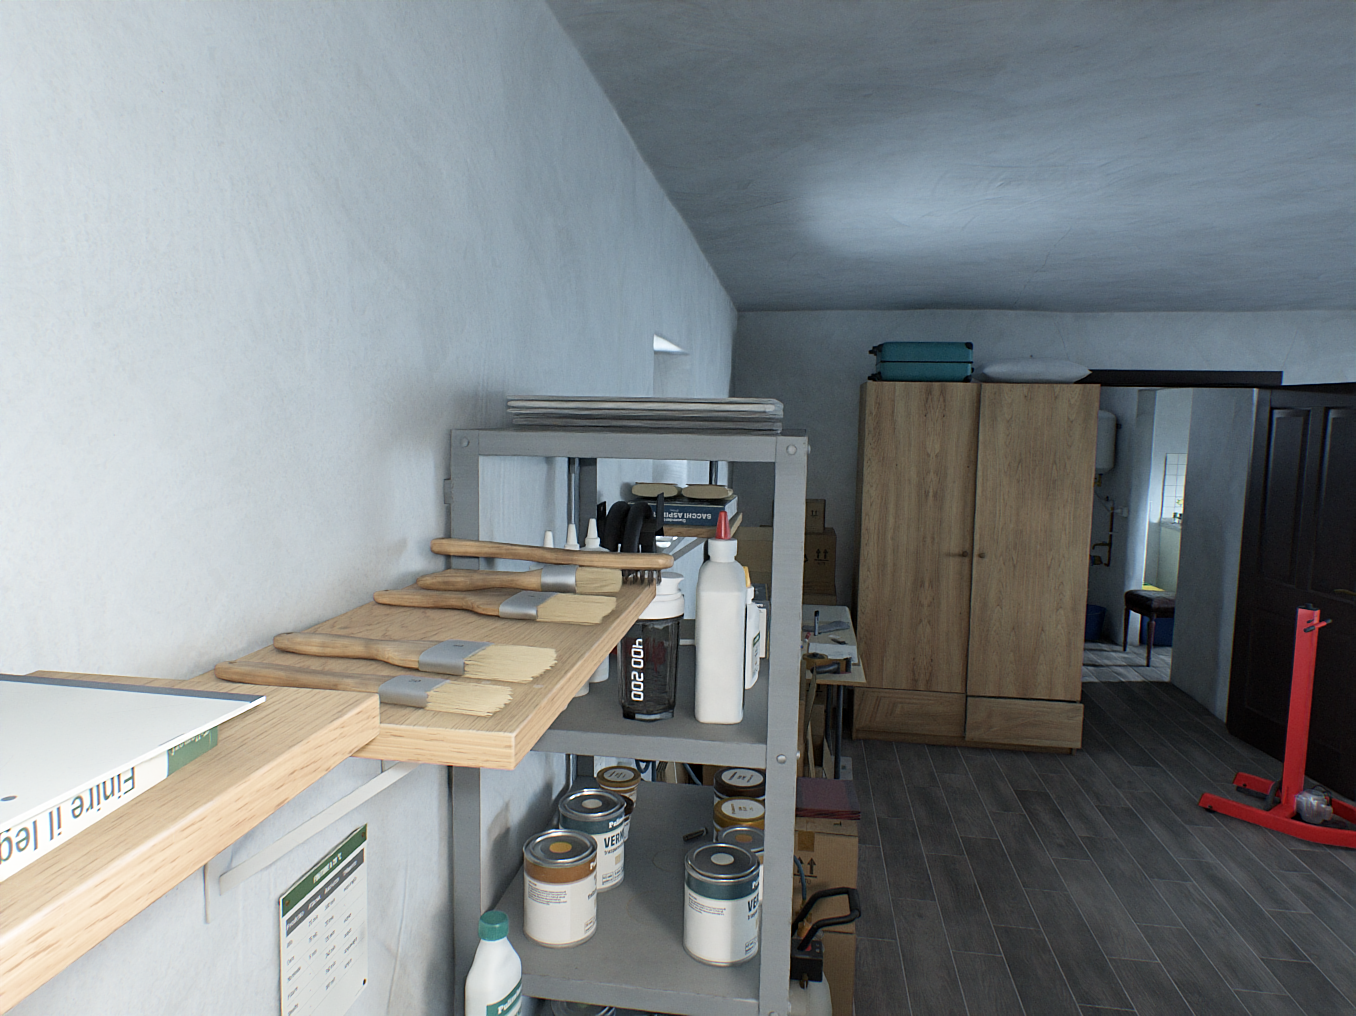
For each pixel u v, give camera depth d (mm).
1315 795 4003
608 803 1347
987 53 1566
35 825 277
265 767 354
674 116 1931
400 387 956
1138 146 2063
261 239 697
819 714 4296
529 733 535
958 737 4990
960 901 3384
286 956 758
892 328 5335
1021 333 5229
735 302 5105
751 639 1243
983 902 3382
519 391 1355
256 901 725
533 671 604
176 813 312
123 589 569
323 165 784
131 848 287
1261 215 2773
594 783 1697
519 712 542
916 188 2476
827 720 4870
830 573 5156
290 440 752
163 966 619
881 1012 2744
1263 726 4959
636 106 1878
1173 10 1398
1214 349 5082
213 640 660
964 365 4802
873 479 4871
